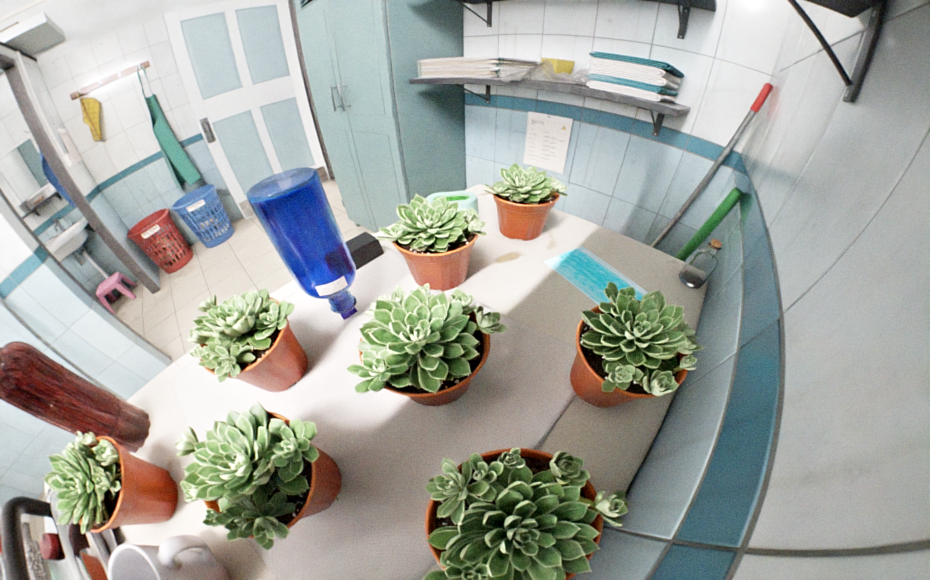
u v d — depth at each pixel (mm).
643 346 220
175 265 1610
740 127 536
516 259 482
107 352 694
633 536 153
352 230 1936
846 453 52
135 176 1214
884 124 66
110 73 621
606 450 258
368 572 163
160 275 1612
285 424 180
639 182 974
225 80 1302
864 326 76
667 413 294
